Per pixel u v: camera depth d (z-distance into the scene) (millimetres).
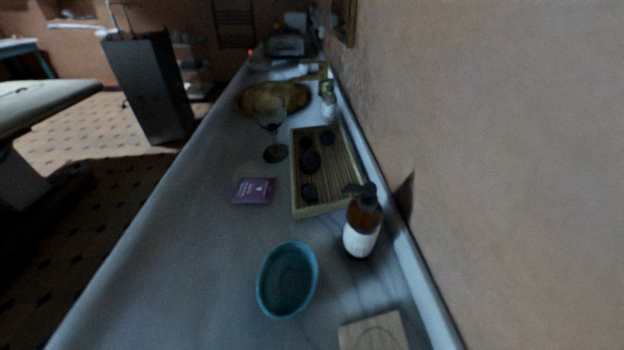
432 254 244
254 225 346
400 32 322
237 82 925
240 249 306
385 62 385
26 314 603
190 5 2090
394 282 279
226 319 227
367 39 481
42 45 1842
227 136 570
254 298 250
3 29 1684
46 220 860
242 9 2256
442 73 228
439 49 231
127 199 1078
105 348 189
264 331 221
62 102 919
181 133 1583
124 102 2059
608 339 87
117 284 242
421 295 241
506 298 145
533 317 124
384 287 273
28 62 1867
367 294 264
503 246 150
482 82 174
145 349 194
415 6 276
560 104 114
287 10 2394
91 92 1079
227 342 208
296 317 236
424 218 264
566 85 111
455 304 200
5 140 700
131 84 1272
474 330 174
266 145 552
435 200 241
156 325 213
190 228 326
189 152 495
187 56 2320
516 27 140
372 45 450
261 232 336
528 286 129
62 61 1961
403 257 292
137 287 242
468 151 191
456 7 200
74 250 809
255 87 894
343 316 241
